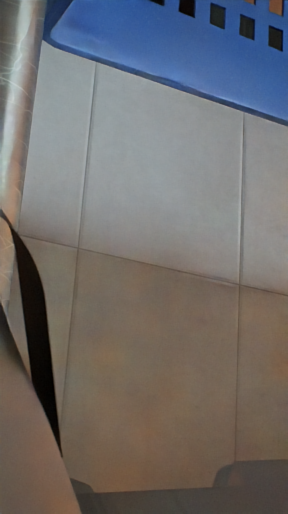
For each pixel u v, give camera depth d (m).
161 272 0.986
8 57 0.276
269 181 1.094
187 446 0.935
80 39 0.782
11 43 0.278
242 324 1.012
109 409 0.909
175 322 0.975
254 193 1.078
